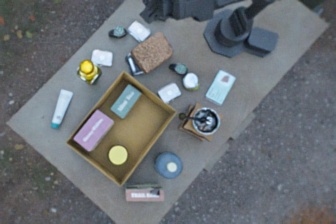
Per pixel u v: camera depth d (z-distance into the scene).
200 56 1.316
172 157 1.091
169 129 1.270
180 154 1.259
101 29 1.310
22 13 2.280
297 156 2.246
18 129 1.241
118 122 1.259
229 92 1.303
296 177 2.228
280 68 1.326
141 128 1.260
